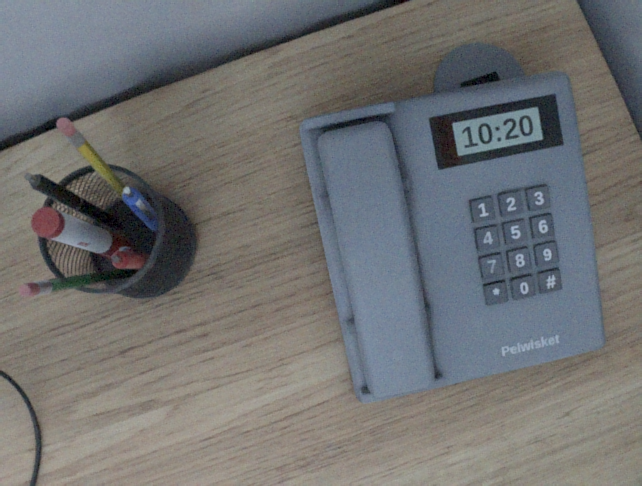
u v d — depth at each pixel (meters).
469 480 0.451
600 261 0.467
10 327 0.469
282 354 0.464
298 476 0.453
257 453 0.456
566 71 0.484
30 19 0.369
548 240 0.425
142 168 0.481
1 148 0.527
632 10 0.455
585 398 0.456
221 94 0.487
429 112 0.408
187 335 0.466
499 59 0.484
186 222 0.473
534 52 0.486
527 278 0.425
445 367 0.438
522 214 0.422
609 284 0.465
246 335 0.466
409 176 0.414
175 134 0.484
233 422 0.459
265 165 0.480
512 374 0.459
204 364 0.464
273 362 0.463
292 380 0.461
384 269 0.384
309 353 0.463
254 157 0.480
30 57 0.410
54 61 0.428
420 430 0.456
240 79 0.488
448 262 0.425
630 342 0.460
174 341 0.466
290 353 0.464
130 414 0.460
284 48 0.490
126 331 0.467
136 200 0.342
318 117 0.395
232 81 0.488
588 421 0.454
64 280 0.336
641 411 0.454
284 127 0.483
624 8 0.464
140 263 0.371
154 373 0.464
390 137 0.380
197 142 0.483
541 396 0.457
